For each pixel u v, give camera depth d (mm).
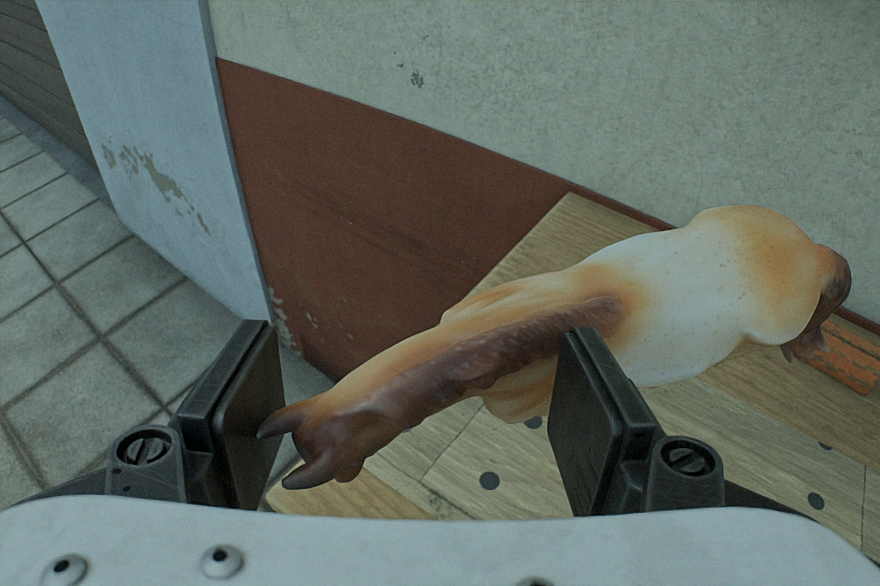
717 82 437
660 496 67
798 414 383
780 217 150
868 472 339
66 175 2185
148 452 74
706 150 482
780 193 454
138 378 1390
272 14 750
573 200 597
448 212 762
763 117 426
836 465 345
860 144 381
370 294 1031
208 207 1260
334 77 751
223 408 83
